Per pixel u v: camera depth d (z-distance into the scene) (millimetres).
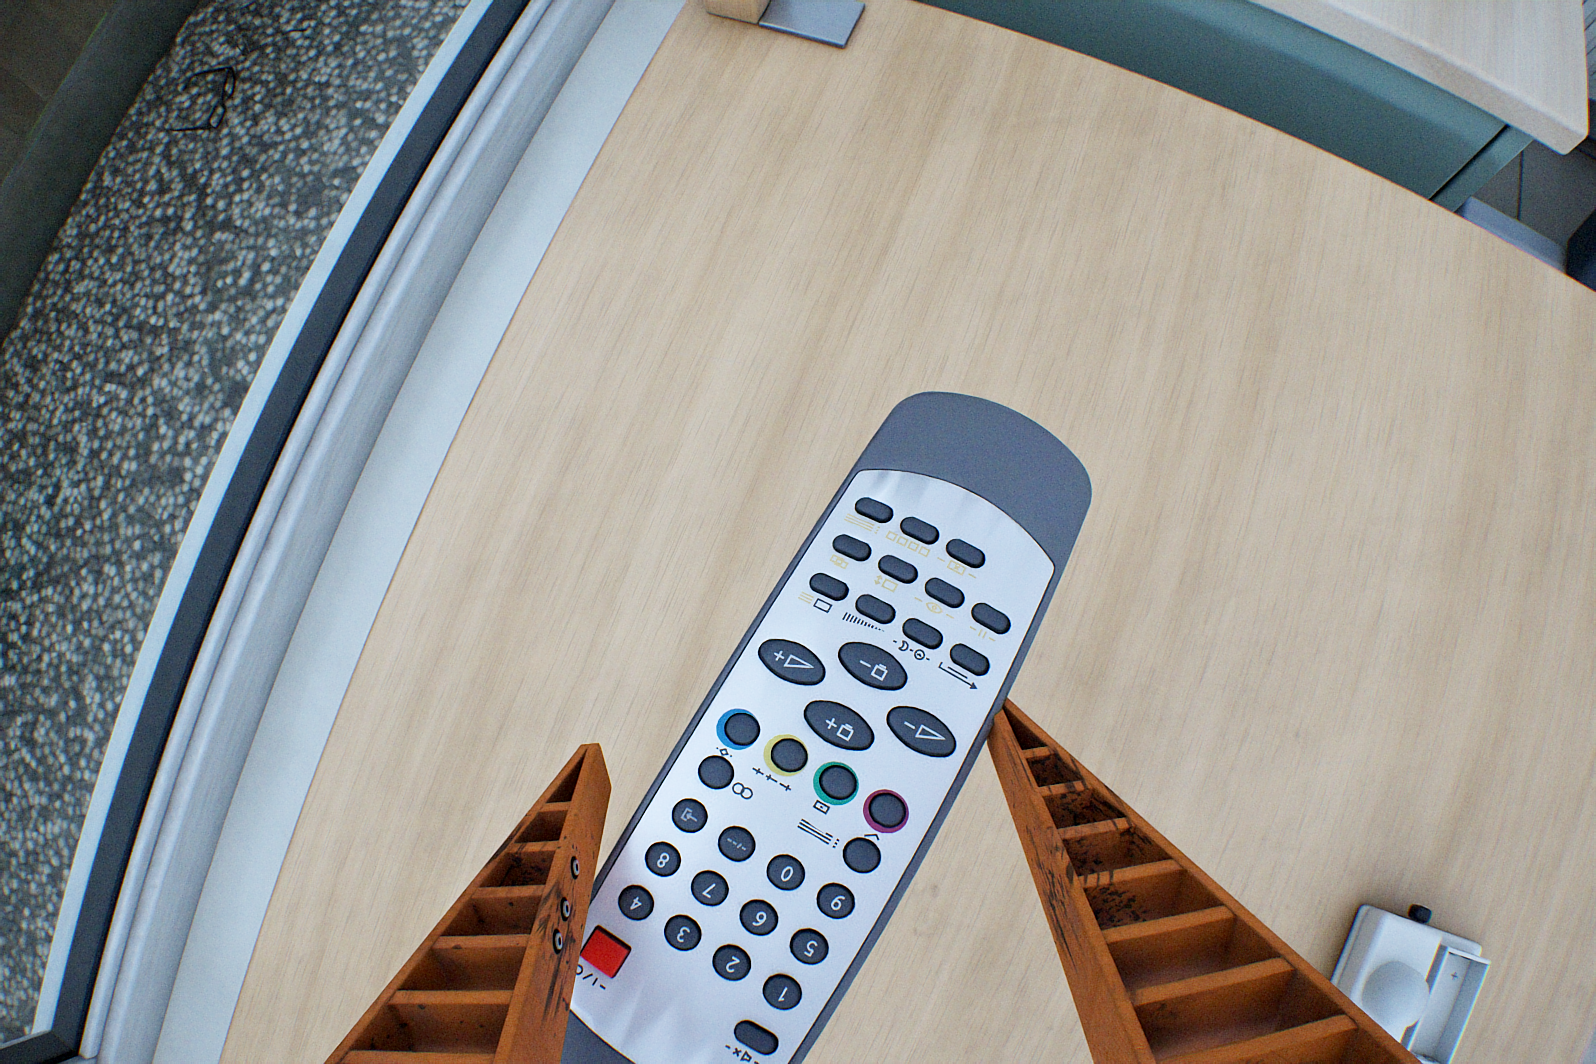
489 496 377
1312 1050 95
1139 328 365
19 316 1382
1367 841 319
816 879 166
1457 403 346
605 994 160
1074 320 368
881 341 373
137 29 1368
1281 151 373
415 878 352
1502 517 335
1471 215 1077
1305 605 339
